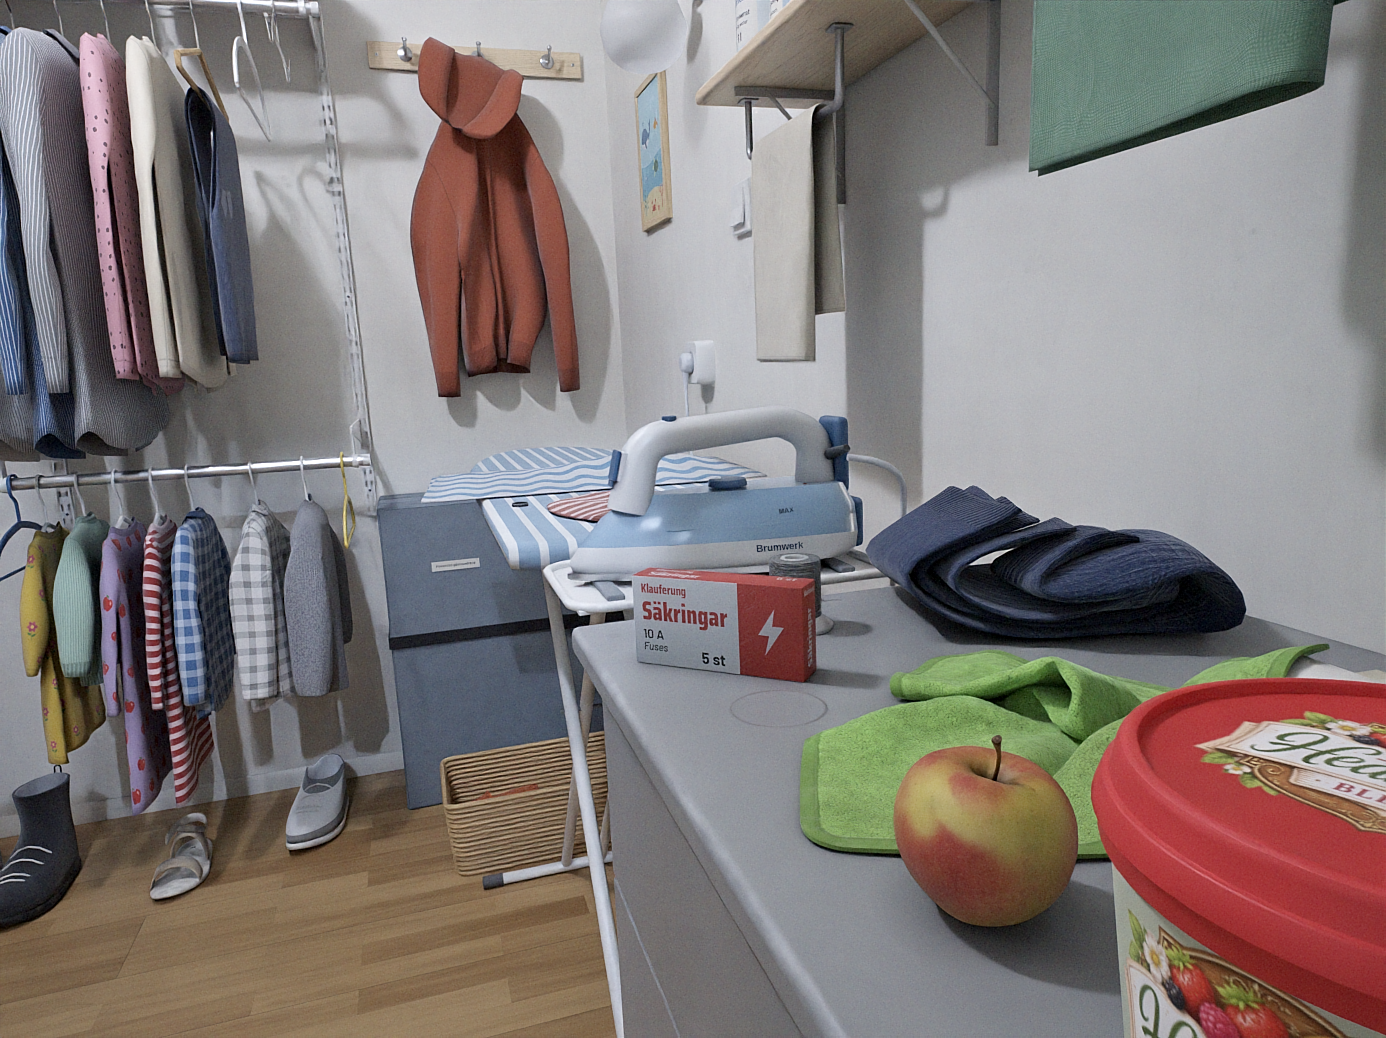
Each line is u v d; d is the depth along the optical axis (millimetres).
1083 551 614
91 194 1735
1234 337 649
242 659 1823
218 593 2013
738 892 348
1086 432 797
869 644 623
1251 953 152
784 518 840
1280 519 628
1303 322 600
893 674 564
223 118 1839
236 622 1816
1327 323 584
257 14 2085
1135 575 580
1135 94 501
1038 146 580
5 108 1509
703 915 476
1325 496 596
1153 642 602
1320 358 591
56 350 1549
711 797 417
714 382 1747
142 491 2183
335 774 2193
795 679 558
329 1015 1537
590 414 2472
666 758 460
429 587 2156
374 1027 1503
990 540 645
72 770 2232
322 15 2144
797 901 336
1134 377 740
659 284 2049
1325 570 601
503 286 2311
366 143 2211
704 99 1165
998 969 295
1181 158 678
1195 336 680
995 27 857
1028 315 856
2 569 2124
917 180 1014
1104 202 754
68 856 1973
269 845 2098
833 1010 281
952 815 301
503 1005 1538
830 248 1013
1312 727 205
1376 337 557
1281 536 629
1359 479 574
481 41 2252
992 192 890
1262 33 416
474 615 2196
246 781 2347
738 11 1129
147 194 1591
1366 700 218
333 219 2215
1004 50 856
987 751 331
